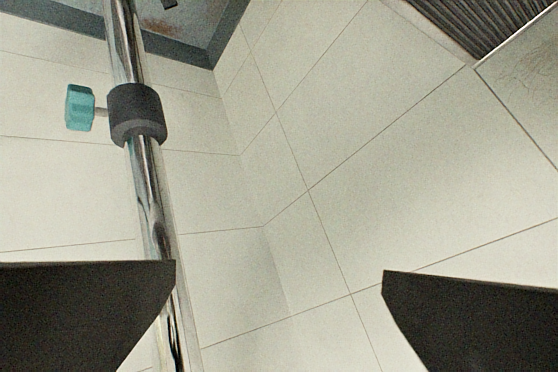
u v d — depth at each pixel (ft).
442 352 0.255
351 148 2.027
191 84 3.281
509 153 1.352
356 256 1.985
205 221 2.479
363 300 1.939
